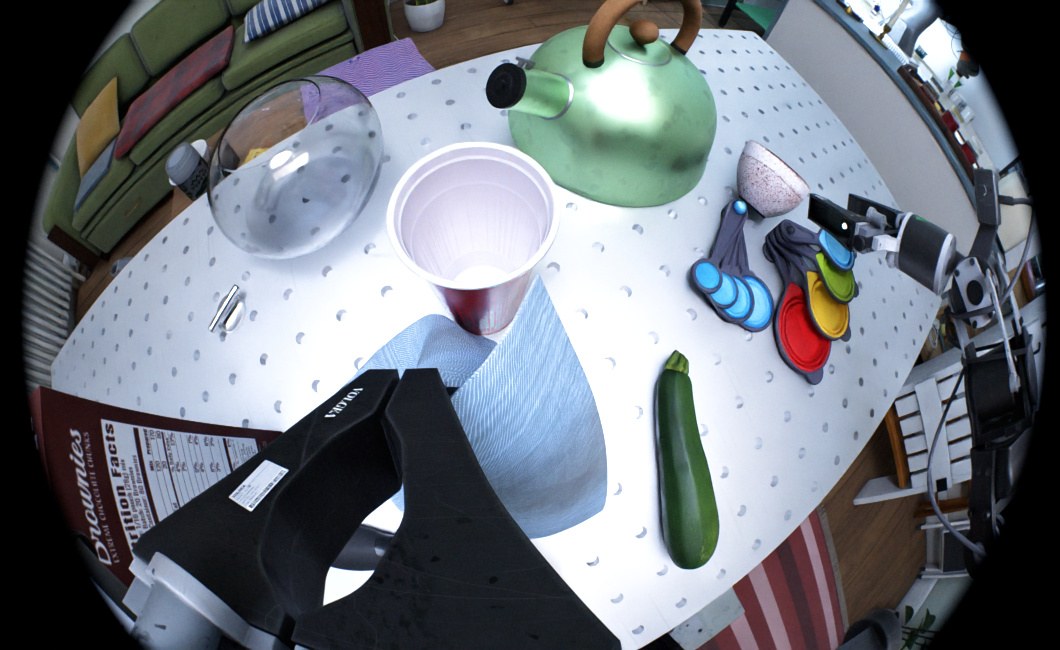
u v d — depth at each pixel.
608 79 0.316
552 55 0.338
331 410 0.081
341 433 0.074
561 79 0.322
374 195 0.391
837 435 0.356
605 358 0.369
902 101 0.541
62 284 0.735
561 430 0.178
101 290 0.972
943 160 0.494
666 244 0.401
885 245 0.214
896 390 0.381
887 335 0.404
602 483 0.257
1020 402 0.090
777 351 0.378
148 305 0.328
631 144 0.338
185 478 0.149
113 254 1.030
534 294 0.168
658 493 0.329
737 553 0.313
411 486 0.061
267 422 0.315
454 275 0.364
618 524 0.319
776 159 0.341
